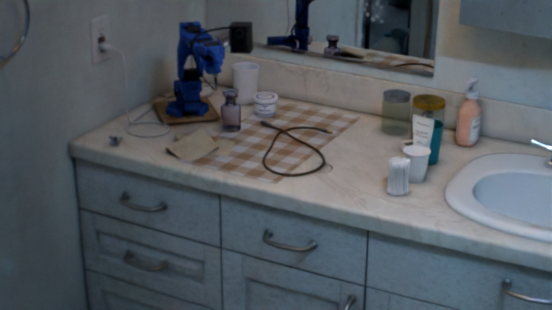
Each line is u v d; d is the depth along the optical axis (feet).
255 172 6.639
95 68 7.117
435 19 7.512
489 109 7.546
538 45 7.293
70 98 6.885
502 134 7.576
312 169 6.768
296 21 7.974
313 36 7.962
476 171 6.806
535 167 6.951
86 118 7.125
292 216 6.440
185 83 7.271
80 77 6.956
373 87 7.859
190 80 7.307
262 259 6.676
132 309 7.348
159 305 7.210
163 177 6.690
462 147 7.376
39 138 6.614
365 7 7.699
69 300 7.298
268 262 6.654
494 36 7.400
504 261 5.902
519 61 7.393
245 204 6.556
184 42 6.971
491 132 7.605
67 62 6.768
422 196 6.458
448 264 6.113
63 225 7.071
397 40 7.693
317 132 7.464
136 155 6.777
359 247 6.323
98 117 7.275
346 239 6.339
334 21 7.843
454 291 6.166
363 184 6.581
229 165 6.723
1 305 6.480
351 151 7.143
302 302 6.681
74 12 6.731
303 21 7.949
